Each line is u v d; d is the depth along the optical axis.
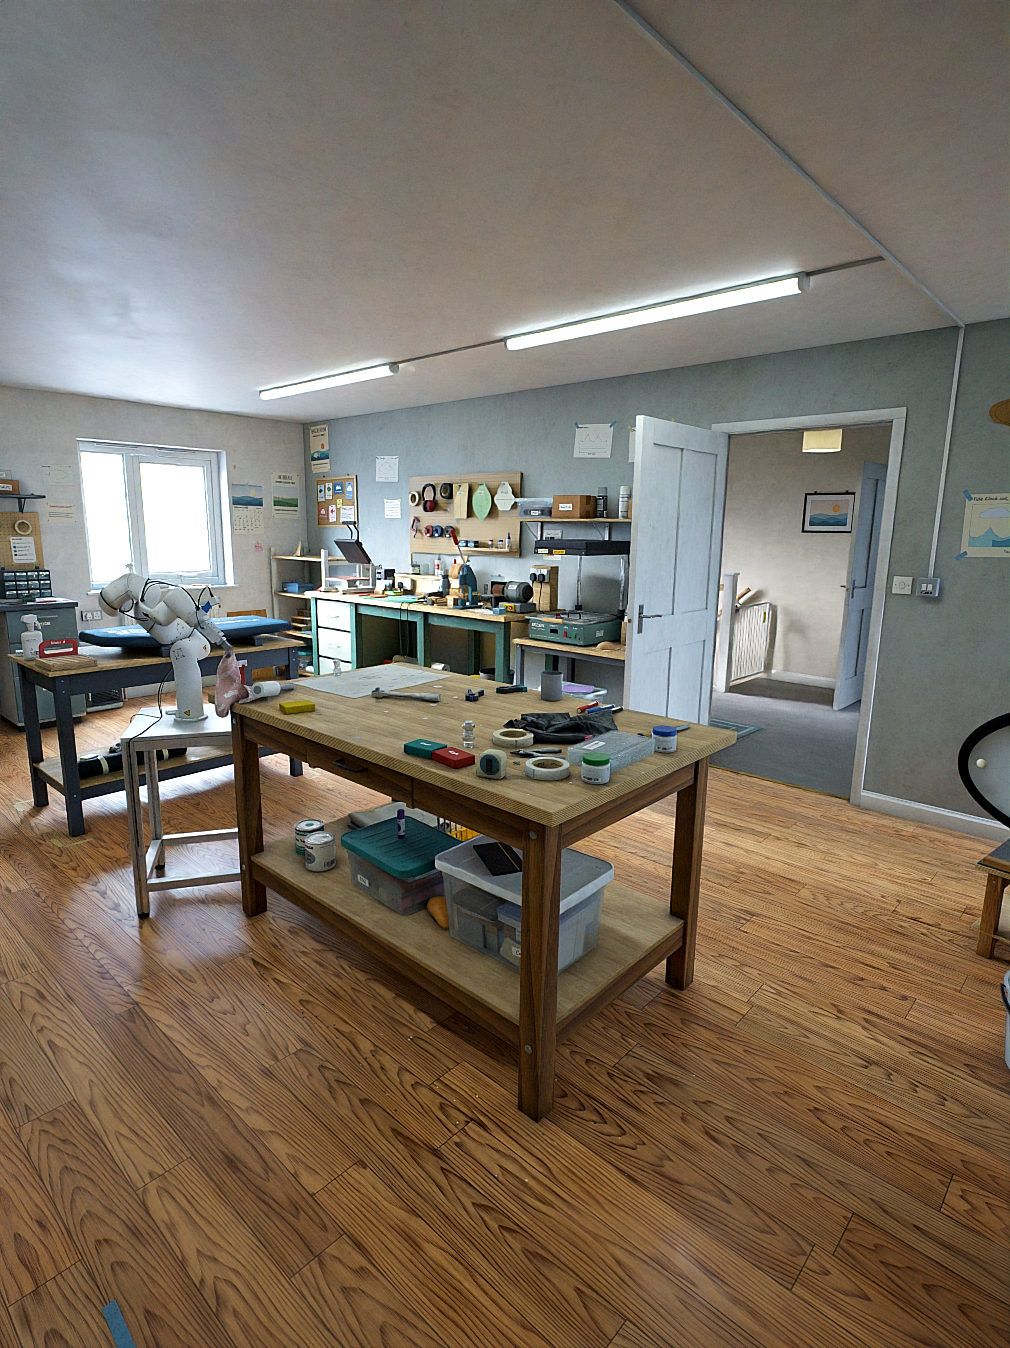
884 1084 1.971
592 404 4.754
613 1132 1.803
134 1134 1.779
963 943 2.651
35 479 5.438
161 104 1.665
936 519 3.513
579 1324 1.368
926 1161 1.732
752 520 7.192
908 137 1.763
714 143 1.802
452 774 1.811
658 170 1.942
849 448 6.505
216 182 2.044
